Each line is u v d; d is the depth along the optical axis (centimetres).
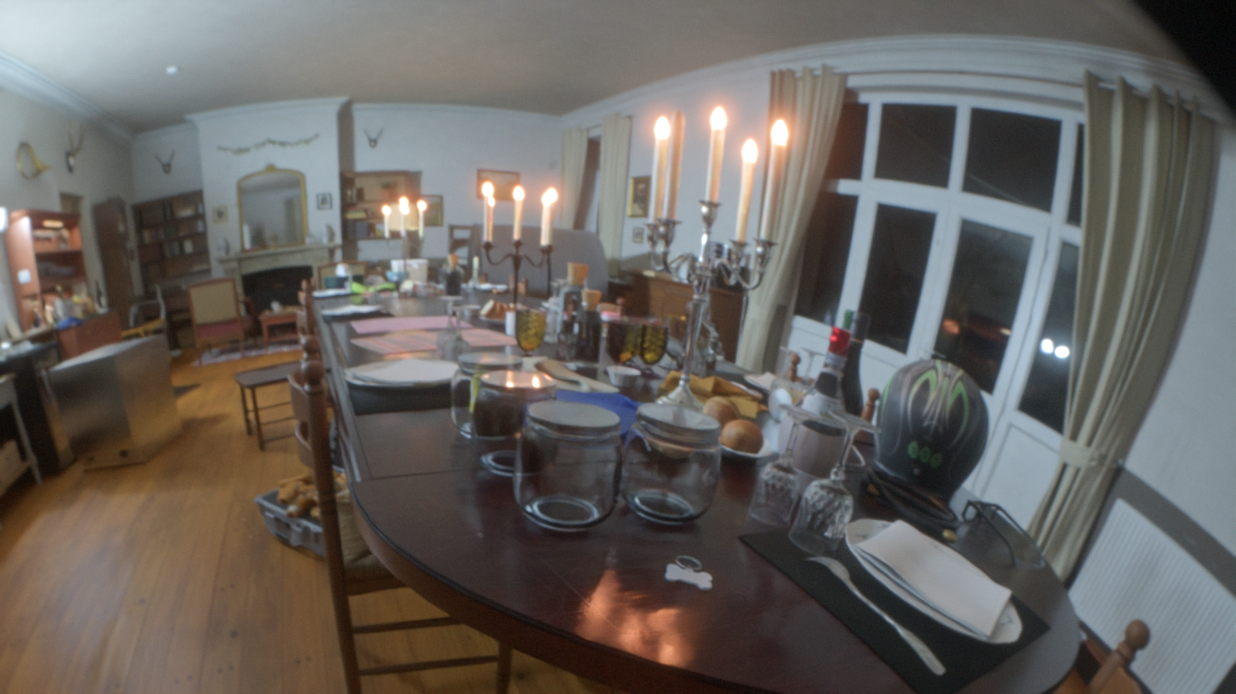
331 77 365.9
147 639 165.8
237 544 208.9
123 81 254.1
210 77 304.6
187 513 232.5
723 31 200.4
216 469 271.3
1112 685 40.6
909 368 75.5
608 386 110.5
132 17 153.7
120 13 143.0
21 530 235.3
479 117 524.4
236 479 258.9
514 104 486.2
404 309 226.4
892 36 119.5
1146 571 138.9
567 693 149.9
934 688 41.6
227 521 224.2
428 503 63.3
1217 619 99.7
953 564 56.5
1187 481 106.0
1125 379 117.4
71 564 204.3
